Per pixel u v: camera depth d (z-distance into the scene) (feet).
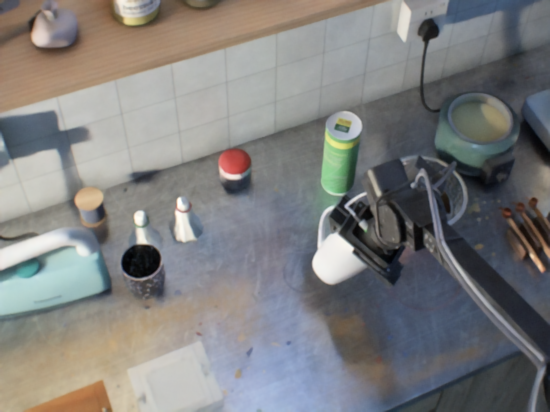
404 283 5.371
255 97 5.637
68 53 4.051
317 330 5.139
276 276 5.339
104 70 4.003
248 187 5.727
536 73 6.538
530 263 5.521
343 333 5.139
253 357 5.009
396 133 6.092
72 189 5.502
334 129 5.331
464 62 6.414
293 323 5.156
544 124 5.965
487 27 6.216
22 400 4.765
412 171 4.630
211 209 5.603
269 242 5.483
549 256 5.490
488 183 5.882
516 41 6.517
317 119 6.119
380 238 4.369
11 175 5.161
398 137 6.071
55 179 5.361
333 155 5.432
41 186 5.351
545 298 5.375
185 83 5.245
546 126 5.951
